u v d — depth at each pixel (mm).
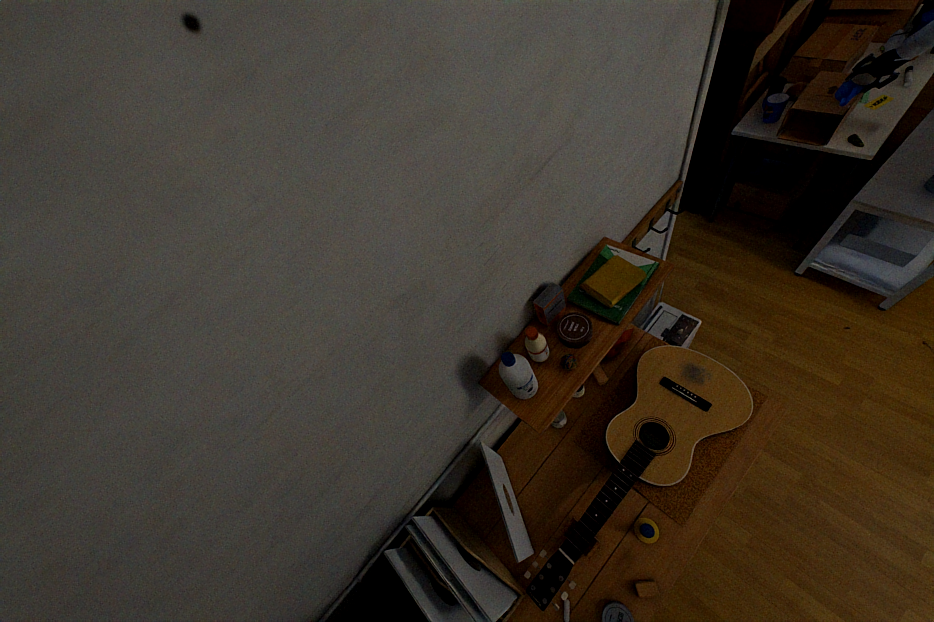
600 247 1038
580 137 718
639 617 974
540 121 611
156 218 321
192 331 390
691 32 815
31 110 245
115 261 316
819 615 1459
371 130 416
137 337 357
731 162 2057
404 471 923
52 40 237
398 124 435
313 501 709
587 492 1154
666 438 1151
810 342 1934
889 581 1444
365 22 357
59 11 233
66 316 312
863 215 2024
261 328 445
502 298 826
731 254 2311
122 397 375
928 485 1538
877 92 1711
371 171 442
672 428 1083
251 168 352
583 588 1041
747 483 1732
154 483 450
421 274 597
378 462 809
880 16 1780
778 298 2092
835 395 1789
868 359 1817
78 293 309
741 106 2105
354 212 454
